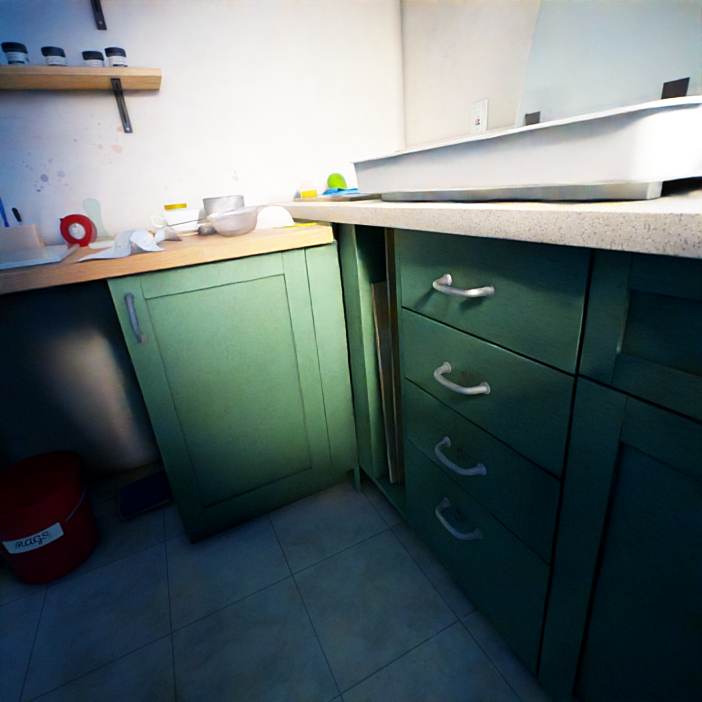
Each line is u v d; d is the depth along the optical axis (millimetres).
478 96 1270
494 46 1177
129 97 1226
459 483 798
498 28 1151
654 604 488
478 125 1289
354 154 1584
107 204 1281
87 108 1191
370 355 1080
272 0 1314
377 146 1616
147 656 914
